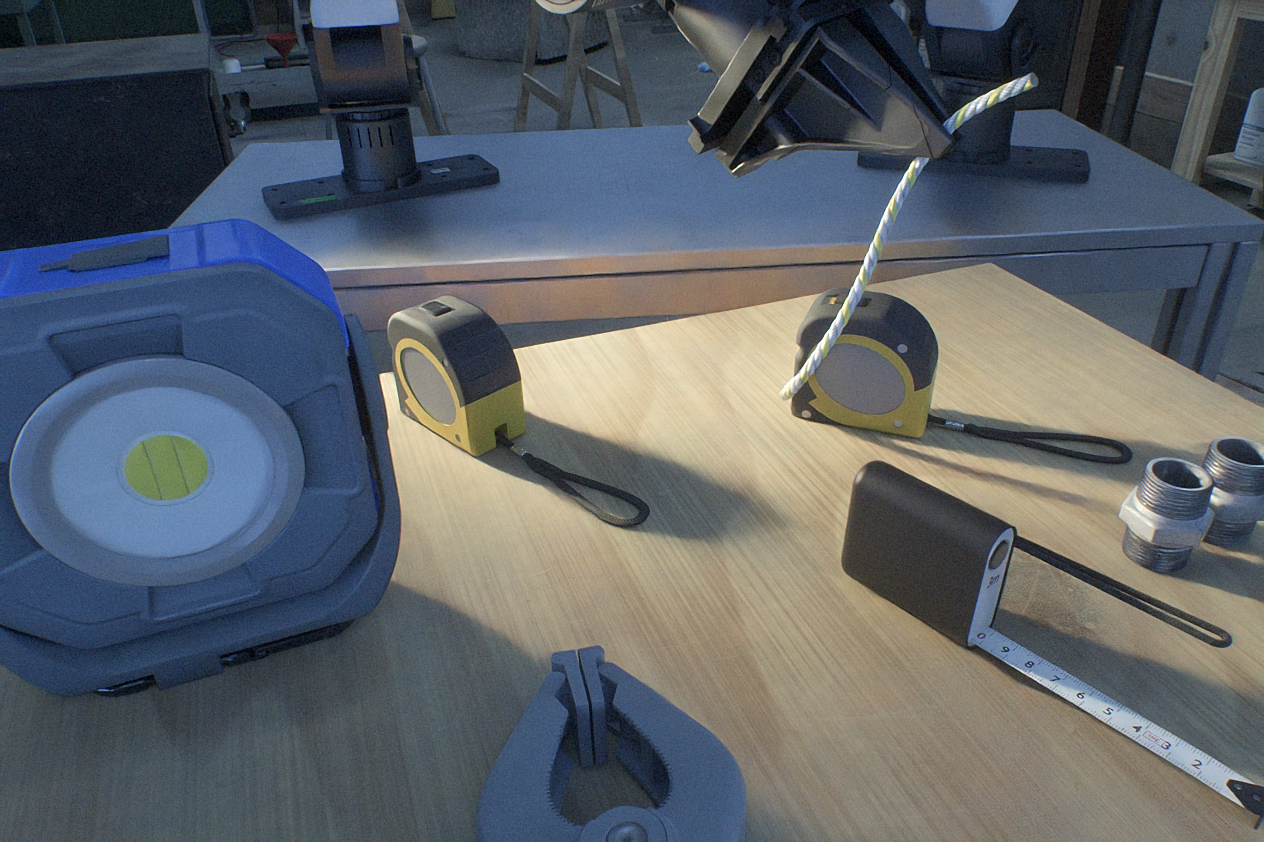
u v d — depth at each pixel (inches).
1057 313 24.76
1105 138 37.71
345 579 15.07
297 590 14.34
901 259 29.42
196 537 13.40
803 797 12.52
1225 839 11.87
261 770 13.07
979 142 33.68
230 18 191.15
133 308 11.56
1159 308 103.53
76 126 82.21
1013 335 23.74
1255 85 131.90
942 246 29.07
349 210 32.29
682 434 20.16
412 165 33.32
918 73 17.80
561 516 17.82
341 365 12.93
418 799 12.62
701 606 15.66
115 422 12.25
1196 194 31.81
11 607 12.72
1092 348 23.06
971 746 13.16
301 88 206.06
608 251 28.59
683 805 11.02
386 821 12.35
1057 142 37.38
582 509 17.99
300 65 186.68
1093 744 13.14
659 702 12.45
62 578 12.76
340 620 14.99
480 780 12.85
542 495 18.40
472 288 28.65
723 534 17.25
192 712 13.97
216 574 13.61
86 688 13.84
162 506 13.09
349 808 12.53
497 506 18.13
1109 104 153.62
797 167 35.33
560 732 12.06
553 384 22.12
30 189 83.25
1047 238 29.20
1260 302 104.24
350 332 13.62
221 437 12.90
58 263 12.08
